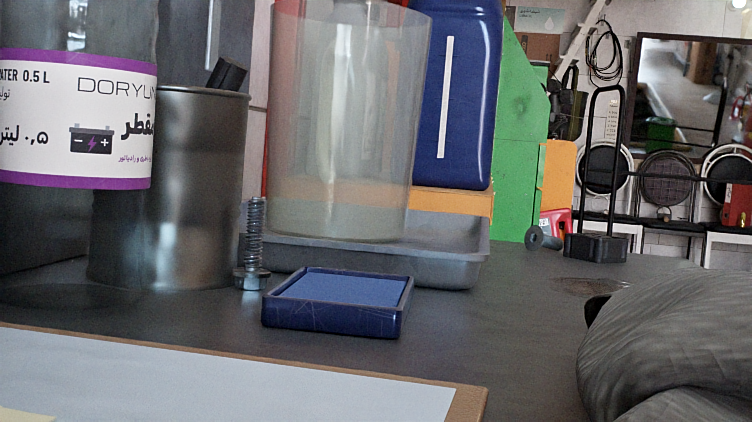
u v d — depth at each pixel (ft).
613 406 0.694
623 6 19.369
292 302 1.187
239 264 1.676
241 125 1.479
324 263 1.647
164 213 1.393
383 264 1.630
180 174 1.394
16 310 1.178
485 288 1.699
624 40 19.412
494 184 9.533
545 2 19.581
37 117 1.112
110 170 1.150
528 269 2.035
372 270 1.636
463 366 1.071
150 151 1.228
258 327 1.194
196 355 0.967
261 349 1.074
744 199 18.178
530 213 9.503
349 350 1.105
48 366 0.877
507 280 1.830
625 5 19.362
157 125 1.378
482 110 3.067
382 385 0.907
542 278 1.903
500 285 1.753
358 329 1.181
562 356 1.169
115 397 0.796
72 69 1.111
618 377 0.689
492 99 3.075
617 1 19.378
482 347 1.184
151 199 1.389
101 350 0.955
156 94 1.373
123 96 1.152
